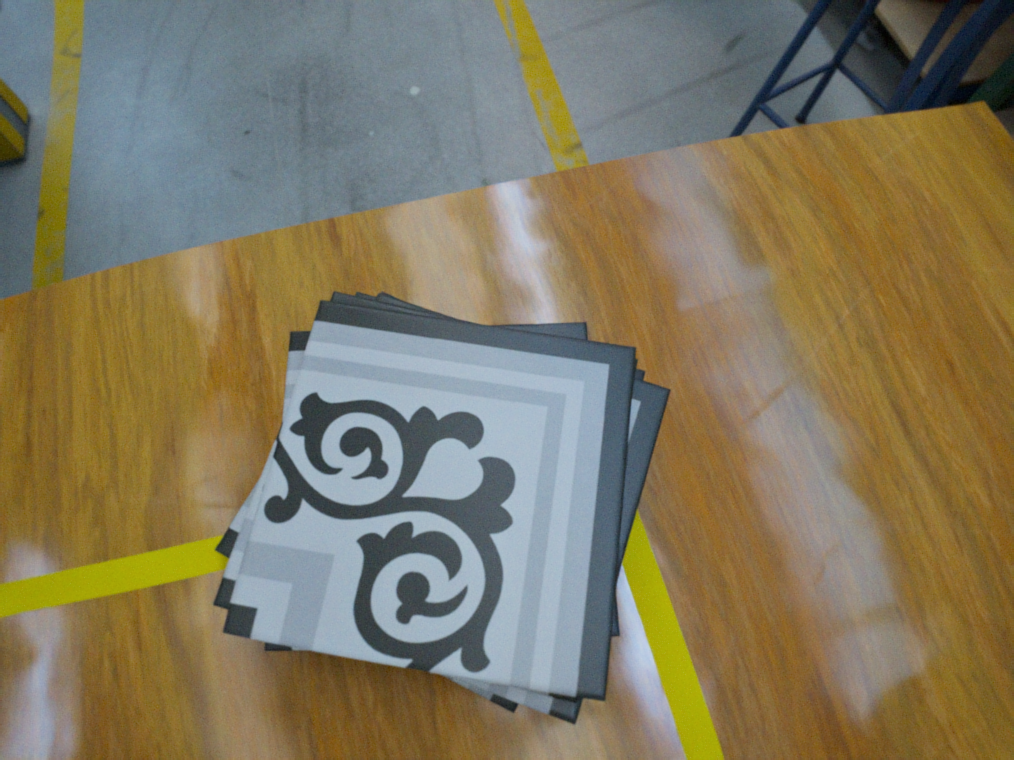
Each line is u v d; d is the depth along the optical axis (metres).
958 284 0.491
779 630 0.395
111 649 0.383
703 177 0.523
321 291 0.479
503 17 1.608
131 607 0.393
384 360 0.397
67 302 0.473
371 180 1.410
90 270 1.318
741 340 0.469
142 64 1.548
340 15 1.608
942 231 0.510
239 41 1.573
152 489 0.421
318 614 0.342
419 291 0.480
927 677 0.383
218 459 0.430
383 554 0.354
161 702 0.373
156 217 1.368
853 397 0.453
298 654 0.386
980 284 0.492
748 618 0.397
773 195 0.518
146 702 0.372
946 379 0.460
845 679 0.383
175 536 0.410
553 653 0.336
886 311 0.480
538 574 0.351
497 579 0.350
